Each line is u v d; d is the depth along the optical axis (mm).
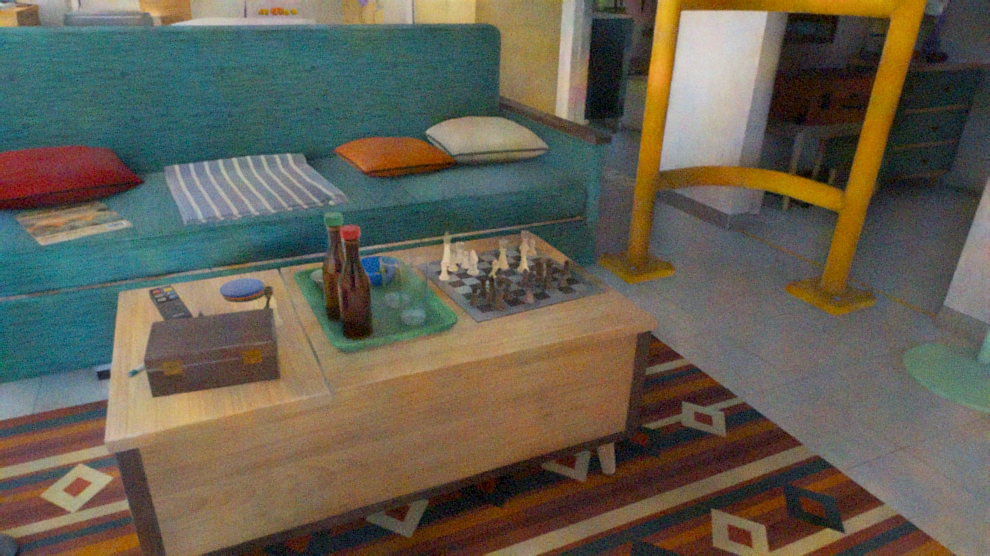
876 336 2178
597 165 2227
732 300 2403
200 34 2185
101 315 1742
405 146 2260
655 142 2378
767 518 1421
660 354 2038
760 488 1505
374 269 1492
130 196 1979
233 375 1091
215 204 1902
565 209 2220
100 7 3533
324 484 1174
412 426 1204
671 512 1432
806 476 1545
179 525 1085
